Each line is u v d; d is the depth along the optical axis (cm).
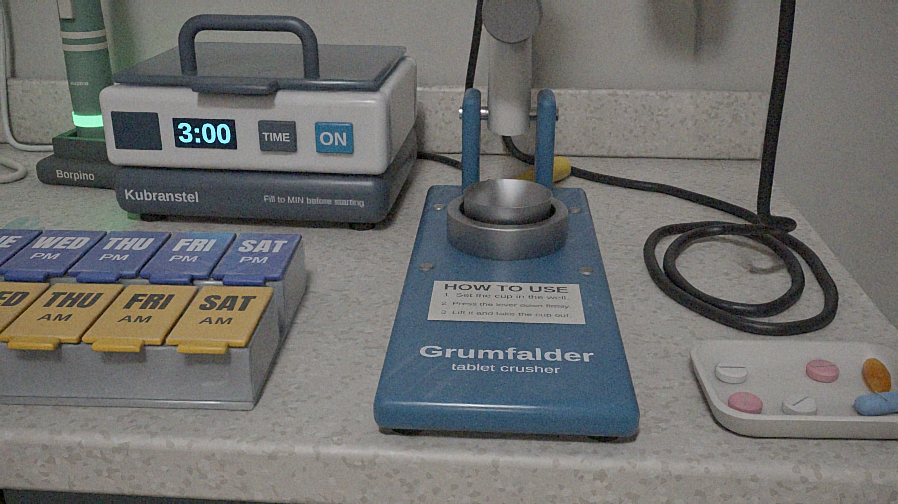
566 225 45.8
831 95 64.9
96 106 59.8
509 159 66.2
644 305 43.7
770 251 50.0
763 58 64.3
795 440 33.2
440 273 42.7
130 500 36.8
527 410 32.2
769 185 41.4
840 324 41.8
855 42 63.4
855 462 32.0
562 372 34.2
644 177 62.3
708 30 63.9
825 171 67.1
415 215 55.3
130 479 33.9
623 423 32.1
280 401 35.7
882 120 65.3
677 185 60.7
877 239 68.7
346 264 48.3
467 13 64.8
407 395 32.7
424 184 60.9
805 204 68.1
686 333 41.0
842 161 66.7
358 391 36.4
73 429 33.9
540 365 34.7
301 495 33.6
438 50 66.0
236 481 33.6
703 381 34.9
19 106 68.7
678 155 66.1
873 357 37.4
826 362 36.8
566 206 51.4
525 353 35.6
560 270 43.1
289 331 41.2
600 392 32.9
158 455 33.4
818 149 66.5
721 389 35.7
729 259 48.9
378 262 48.5
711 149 65.7
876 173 66.8
